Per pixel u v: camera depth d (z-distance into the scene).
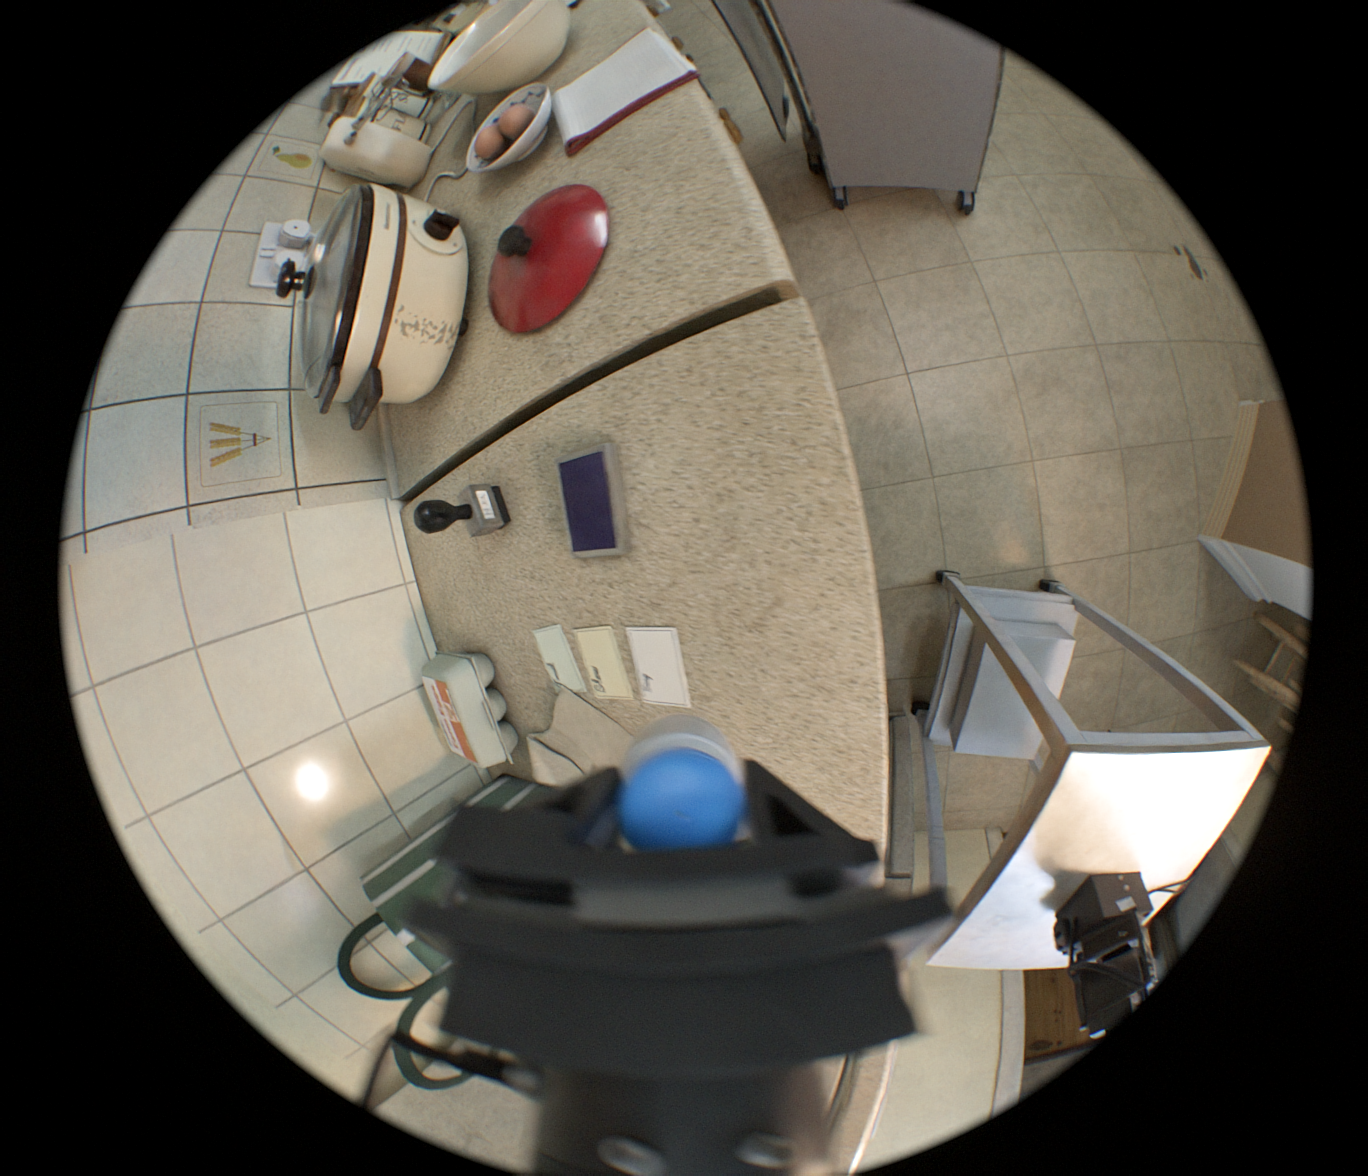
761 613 0.268
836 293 0.885
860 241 0.801
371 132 0.206
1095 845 0.216
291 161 0.188
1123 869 0.193
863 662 0.242
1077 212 0.441
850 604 0.238
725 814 0.097
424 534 0.460
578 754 0.404
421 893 0.265
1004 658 0.444
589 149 0.223
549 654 0.383
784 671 0.271
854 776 0.263
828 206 0.798
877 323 0.863
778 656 0.270
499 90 0.206
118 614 0.127
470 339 0.340
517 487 0.350
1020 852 0.262
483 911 0.054
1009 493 0.818
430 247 0.250
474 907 0.055
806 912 0.053
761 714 0.288
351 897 0.292
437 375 0.346
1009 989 0.424
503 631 0.415
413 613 0.489
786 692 0.274
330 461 0.387
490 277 0.292
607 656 0.344
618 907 0.054
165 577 0.187
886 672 1.094
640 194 0.221
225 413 0.246
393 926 0.218
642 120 0.195
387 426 0.457
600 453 0.281
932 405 0.861
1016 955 0.269
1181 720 0.591
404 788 0.418
